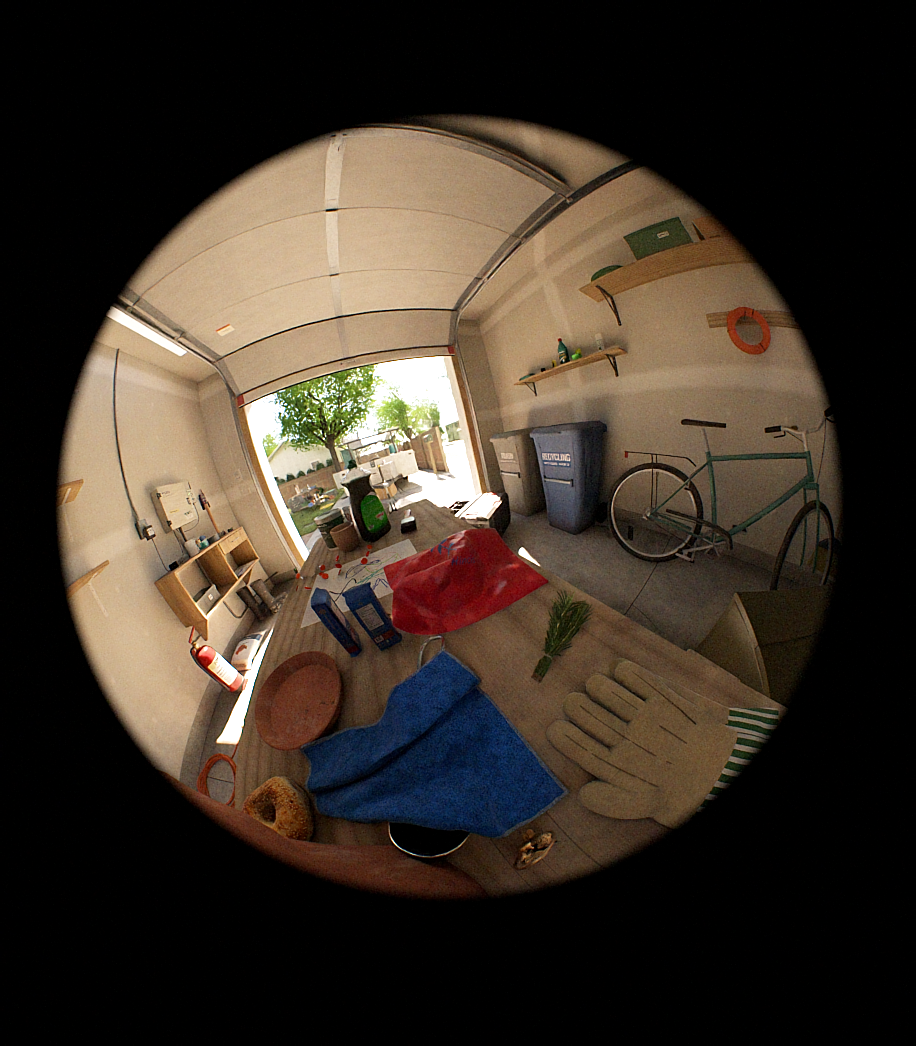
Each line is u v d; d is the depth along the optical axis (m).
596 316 0.921
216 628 0.782
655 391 0.846
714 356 0.377
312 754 0.086
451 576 0.293
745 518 0.468
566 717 0.111
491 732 0.117
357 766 0.079
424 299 1.303
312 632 0.278
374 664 0.214
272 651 0.232
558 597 0.241
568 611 0.213
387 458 4.760
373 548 0.560
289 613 0.332
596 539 1.361
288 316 0.896
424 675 0.170
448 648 0.224
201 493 1.036
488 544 0.377
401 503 3.848
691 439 0.737
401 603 0.285
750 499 0.423
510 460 1.906
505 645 0.209
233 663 0.725
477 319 2.002
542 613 0.237
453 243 0.687
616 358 0.983
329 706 0.150
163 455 0.605
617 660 0.137
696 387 0.577
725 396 0.424
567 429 1.170
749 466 0.399
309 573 0.490
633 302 0.631
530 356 1.675
